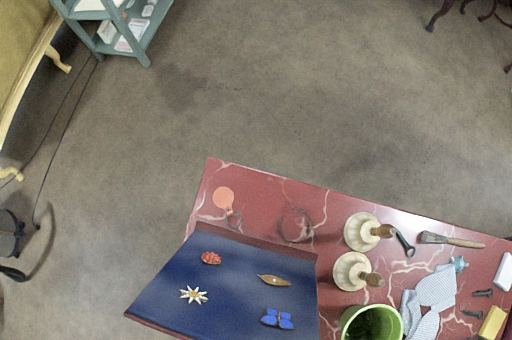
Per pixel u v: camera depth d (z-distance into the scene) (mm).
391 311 451
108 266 1357
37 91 1579
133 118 1505
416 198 1384
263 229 591
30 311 1300
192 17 1627
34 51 1212
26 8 985
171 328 309
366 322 543
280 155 1444
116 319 1302
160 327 309
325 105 1489
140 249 1372
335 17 1604
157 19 1485
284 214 595
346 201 597
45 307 1308
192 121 1490
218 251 511
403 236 578
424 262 565
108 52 1457
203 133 1476
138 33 1435
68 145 1490
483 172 1398
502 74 1527
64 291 1329
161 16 1488
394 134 1452
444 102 1484
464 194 1378
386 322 485
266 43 1571
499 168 1399
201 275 427
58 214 1414
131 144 1477
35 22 1129
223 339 310
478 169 1402
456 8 1641
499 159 1409
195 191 1421
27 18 1039
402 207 1378
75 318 1299
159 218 1399
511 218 1336
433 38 1576
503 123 1454
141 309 318
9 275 1312
